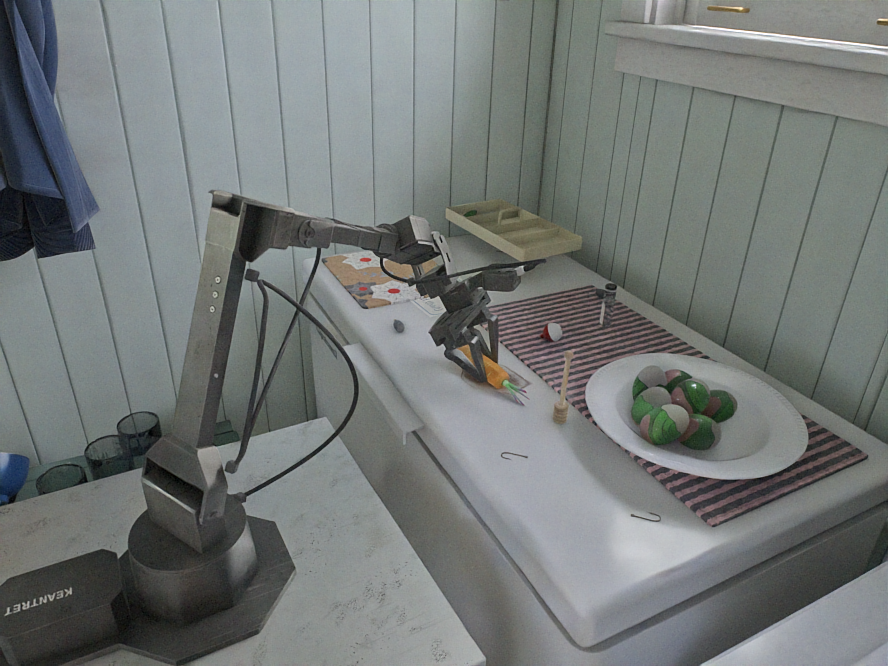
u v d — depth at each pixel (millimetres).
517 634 808
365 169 1450
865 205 961
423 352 1085
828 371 1065
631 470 840
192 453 673
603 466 845
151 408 1461
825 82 964
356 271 1358
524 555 742
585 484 814
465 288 957
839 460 861
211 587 697
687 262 1292
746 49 1045
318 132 1369
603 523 756
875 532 908
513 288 924
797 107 1012
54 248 1145
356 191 1462
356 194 1465
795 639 573
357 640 702
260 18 1228
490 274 922
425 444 986
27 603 665
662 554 718
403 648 696
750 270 1165
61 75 1125
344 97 1362
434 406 951
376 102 1397
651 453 802
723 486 811
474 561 886
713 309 1256
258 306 1473
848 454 872
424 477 998
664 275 1355
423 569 789
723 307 1234
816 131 1007
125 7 1125
